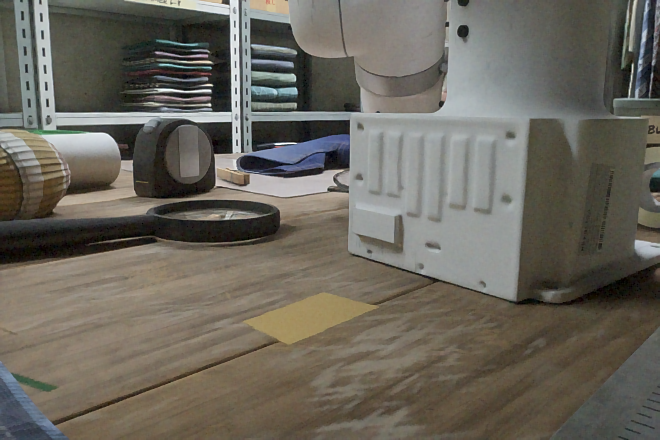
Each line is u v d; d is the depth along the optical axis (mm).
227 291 249
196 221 325
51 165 397
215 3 2090
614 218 259
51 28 2110
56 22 2120
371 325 211
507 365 178
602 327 210
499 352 188
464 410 152
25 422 141
